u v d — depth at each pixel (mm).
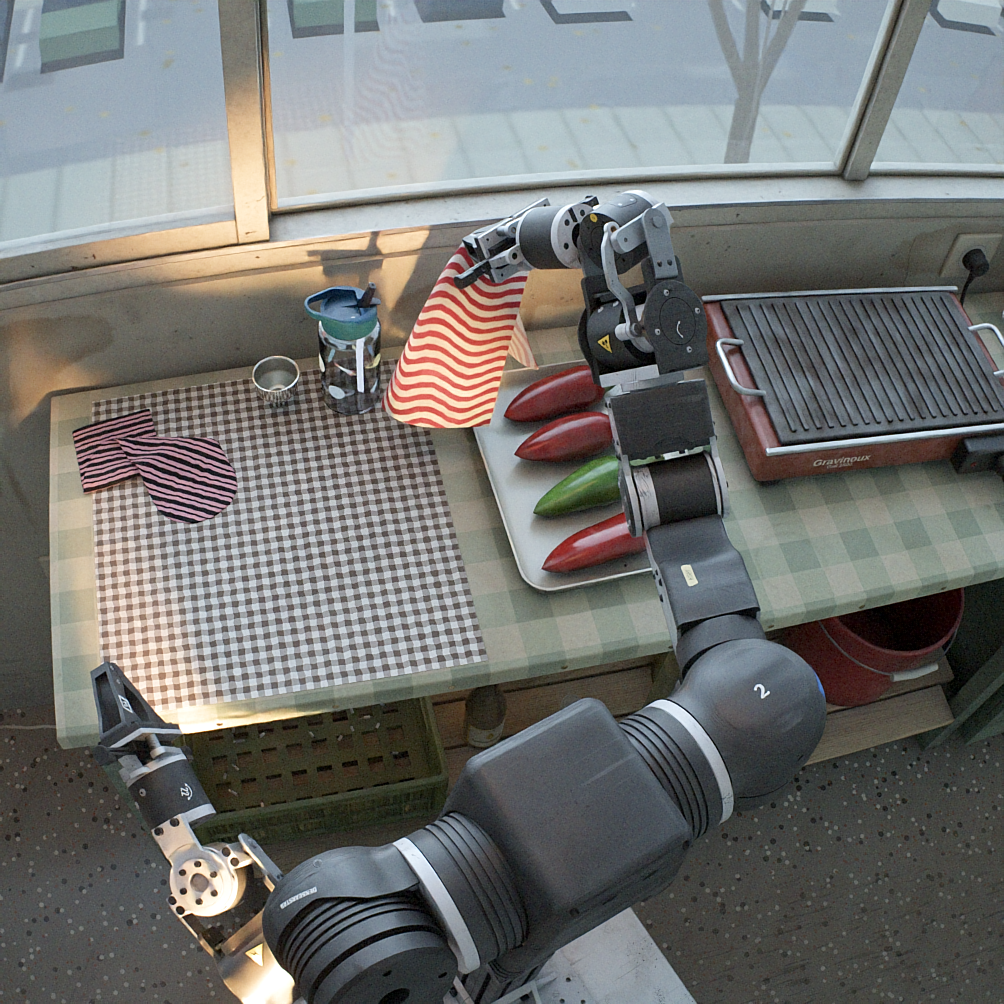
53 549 1138
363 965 585
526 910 638
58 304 1157
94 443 1220
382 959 587
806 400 1241
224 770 1719
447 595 1152
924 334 1329
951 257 1442
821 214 1341
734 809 753
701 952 1772
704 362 858
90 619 1096
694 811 682
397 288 1278
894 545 1240
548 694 1865
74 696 1044
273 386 1264
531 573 1174
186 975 1668
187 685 1065
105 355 1242
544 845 623
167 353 1269
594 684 1883
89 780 1848
